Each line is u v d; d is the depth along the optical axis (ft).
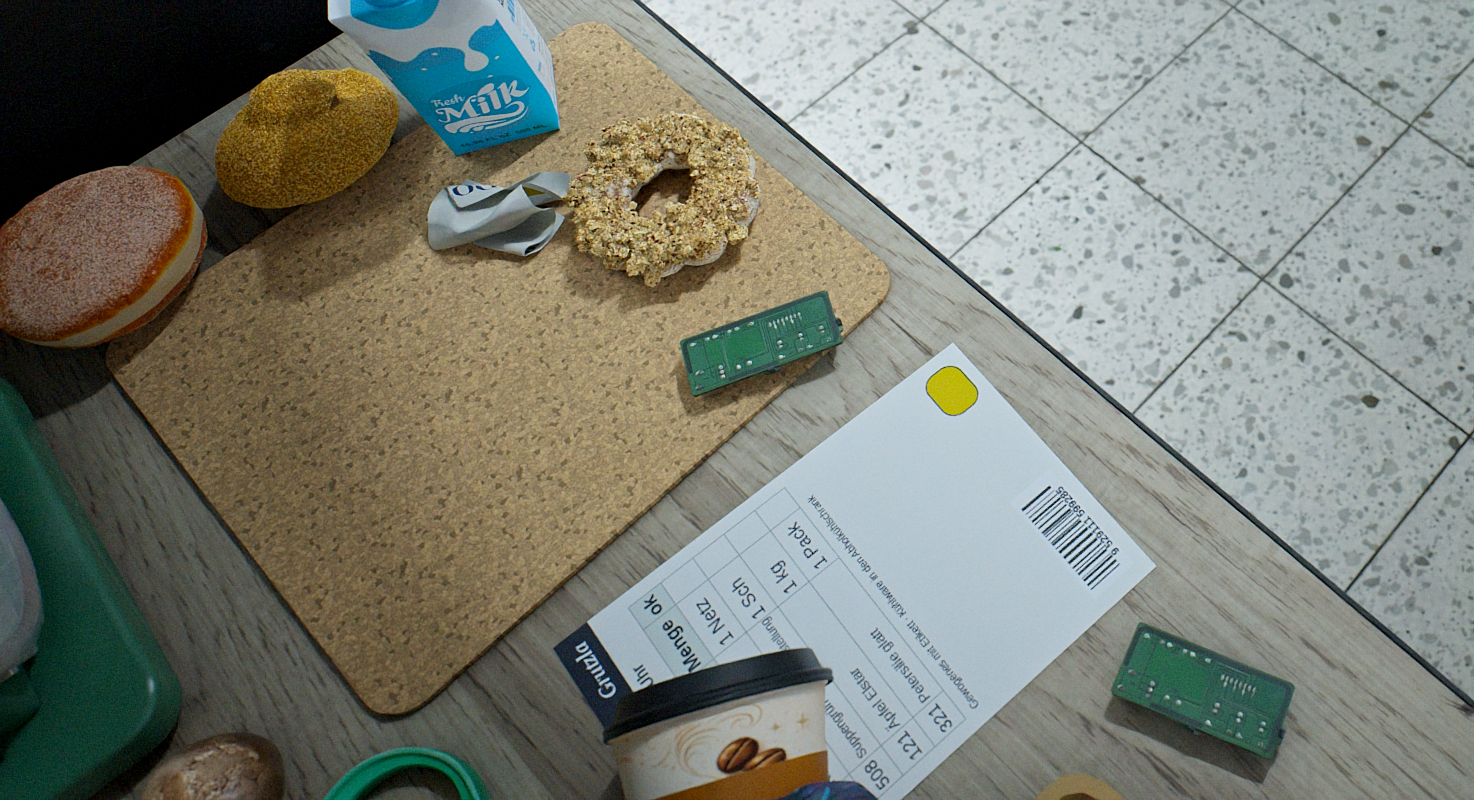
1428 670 1.968
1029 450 2.140
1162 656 1.933
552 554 2.021
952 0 6.313
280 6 2.618
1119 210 5.681
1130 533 2.071
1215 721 1.885
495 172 2.401
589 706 1.913
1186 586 2.027
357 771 1.826
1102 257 5.550
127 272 2.113
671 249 2.219
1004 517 2.078
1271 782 1.876
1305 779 1.880
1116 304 5.428
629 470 2.097
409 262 2.295
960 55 6.131
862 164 5.783
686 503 2.082
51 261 2.089
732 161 2.337
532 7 2.634
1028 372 2.219
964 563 2.037
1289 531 4.918
